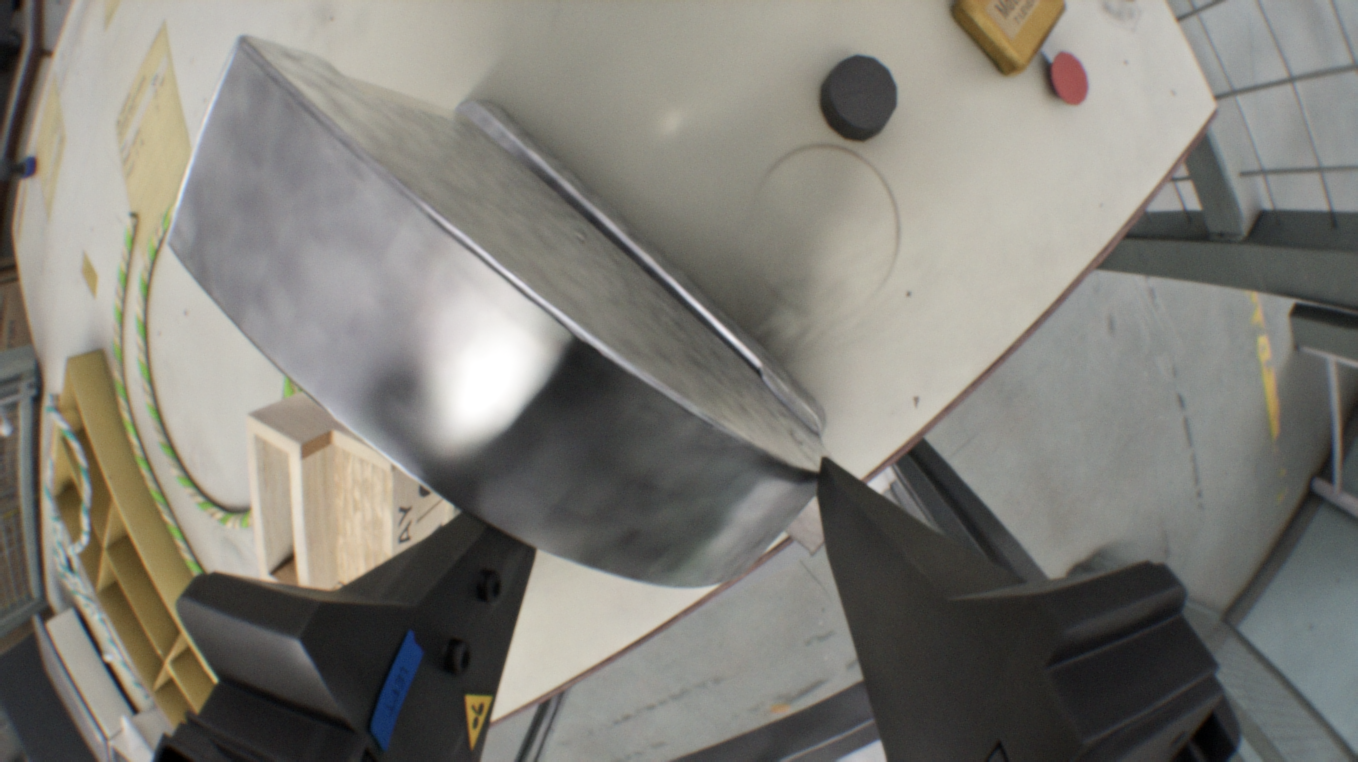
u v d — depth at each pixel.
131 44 0.222
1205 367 0.965
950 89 0.182
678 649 1.264
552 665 0.250
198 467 0.268
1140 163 0.173
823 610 1.200
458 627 0.080
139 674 0.297
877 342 0.204
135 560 0.298
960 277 0.195
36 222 0.276
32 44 0.328
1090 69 0.169
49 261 0.277
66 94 0.241
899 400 0.207
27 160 0.246
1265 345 0.912
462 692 0.079
